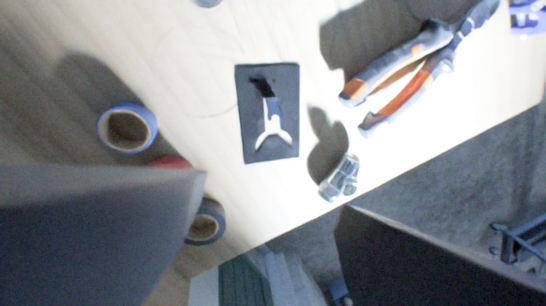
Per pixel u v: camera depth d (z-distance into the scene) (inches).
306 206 11.92
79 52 7.15
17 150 7.23
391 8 8.72
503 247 76.27
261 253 57.21
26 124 7.63
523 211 77.35
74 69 7.31
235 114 9.10
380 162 11.80
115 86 7.76
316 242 60.31
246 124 9.30
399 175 56.91
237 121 9.23
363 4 8.43
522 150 63.71
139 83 7.89
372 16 8.69
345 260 2.35
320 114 9.92
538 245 75.65
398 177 57.12
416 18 9.09
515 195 72.21
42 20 6.63
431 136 11.85
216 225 10.21
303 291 49.02
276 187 11.00
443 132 11.92
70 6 6.65
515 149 62.84
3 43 6.63
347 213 2.58
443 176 60.77
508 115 12.47
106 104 7.93
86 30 6.97
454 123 11.84
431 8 9.06
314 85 9.32
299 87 9.15
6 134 7.14
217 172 9.97
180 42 7.66
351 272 2.20
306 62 8.86
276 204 11.43
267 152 10.04
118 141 8.18
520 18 9.55
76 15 6.77
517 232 69.52
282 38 8.31
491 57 10.65
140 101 8.13
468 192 66.09
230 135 9.41
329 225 58.72
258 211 11.36
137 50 7.48
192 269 12.00
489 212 72.87
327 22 8.42
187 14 7.37
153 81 7.96
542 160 67.81
